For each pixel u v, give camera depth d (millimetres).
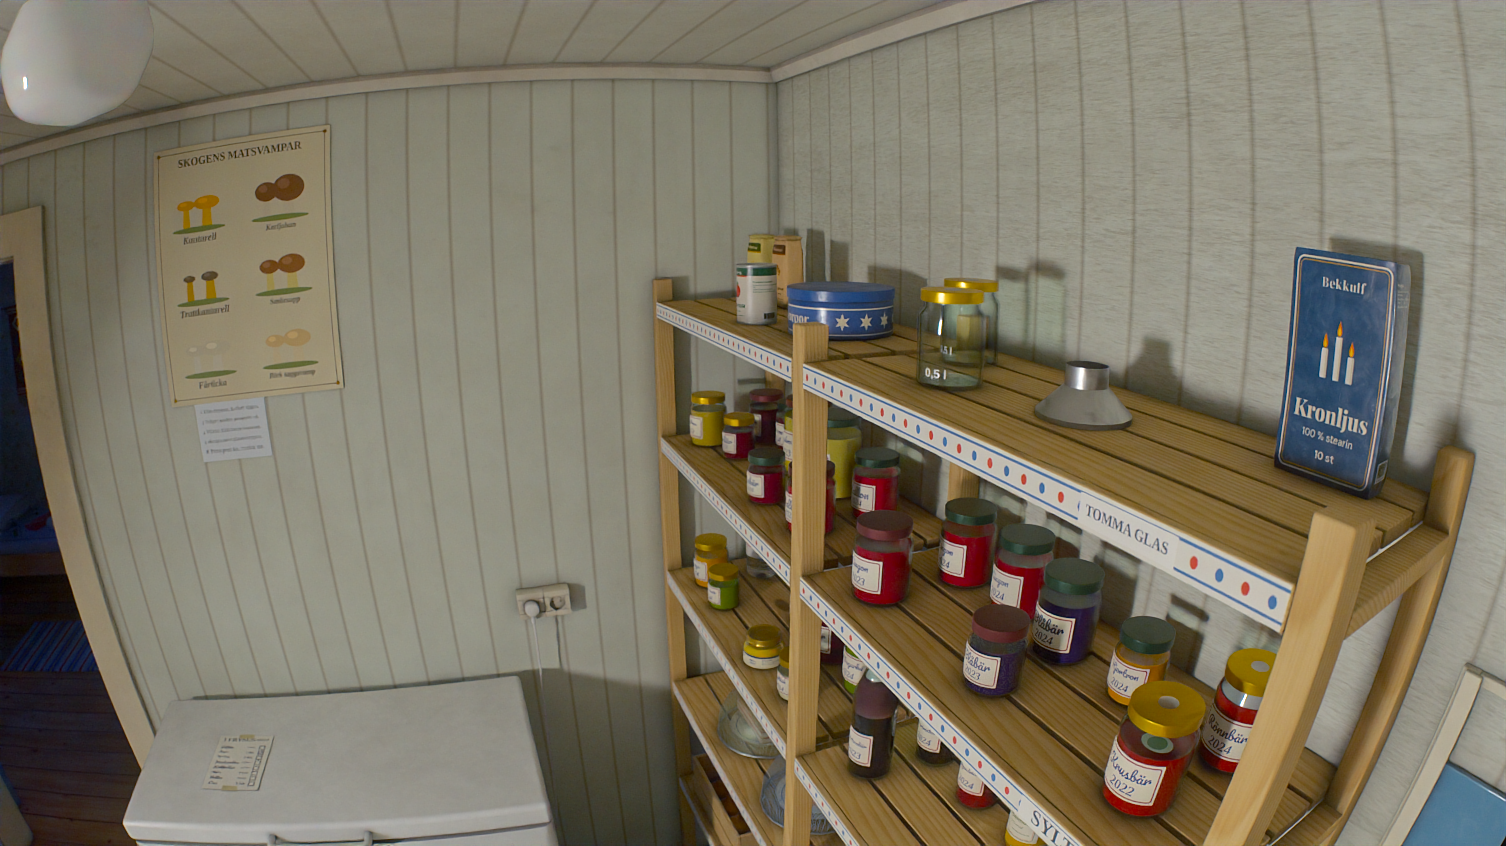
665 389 1882
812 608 1136
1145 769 585
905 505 1439
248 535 1642
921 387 937
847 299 1242
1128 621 801
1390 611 546
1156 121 804
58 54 447
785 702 1418
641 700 2103
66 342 1369
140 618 1565
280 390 1603
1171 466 626
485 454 1810
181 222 1429
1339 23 521
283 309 1567
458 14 1118
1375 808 522
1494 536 427
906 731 1308
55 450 1387
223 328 1523
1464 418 464
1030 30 984
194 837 1156
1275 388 695
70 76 468
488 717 1689
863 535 1059
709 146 1822
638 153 1771
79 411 1415
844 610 1064
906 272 1404
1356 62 516
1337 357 527
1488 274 421
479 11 1118
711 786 1924
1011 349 1144
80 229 1328
